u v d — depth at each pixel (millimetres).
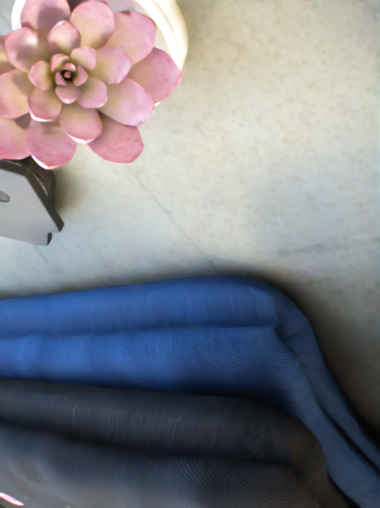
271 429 221
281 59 176
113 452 246
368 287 251
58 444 261
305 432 229
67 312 314
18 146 167
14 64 158
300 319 263
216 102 197
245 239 251
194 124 208
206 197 238
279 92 186
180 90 198
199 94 197
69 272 321
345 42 164
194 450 239
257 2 163
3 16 194
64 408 274
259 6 164
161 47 171
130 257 290
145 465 233
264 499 207
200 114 204
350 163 200
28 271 335
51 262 318
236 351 249
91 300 302
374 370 305
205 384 260
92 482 246
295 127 195
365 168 200
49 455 260
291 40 169
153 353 262
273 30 168
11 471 284
